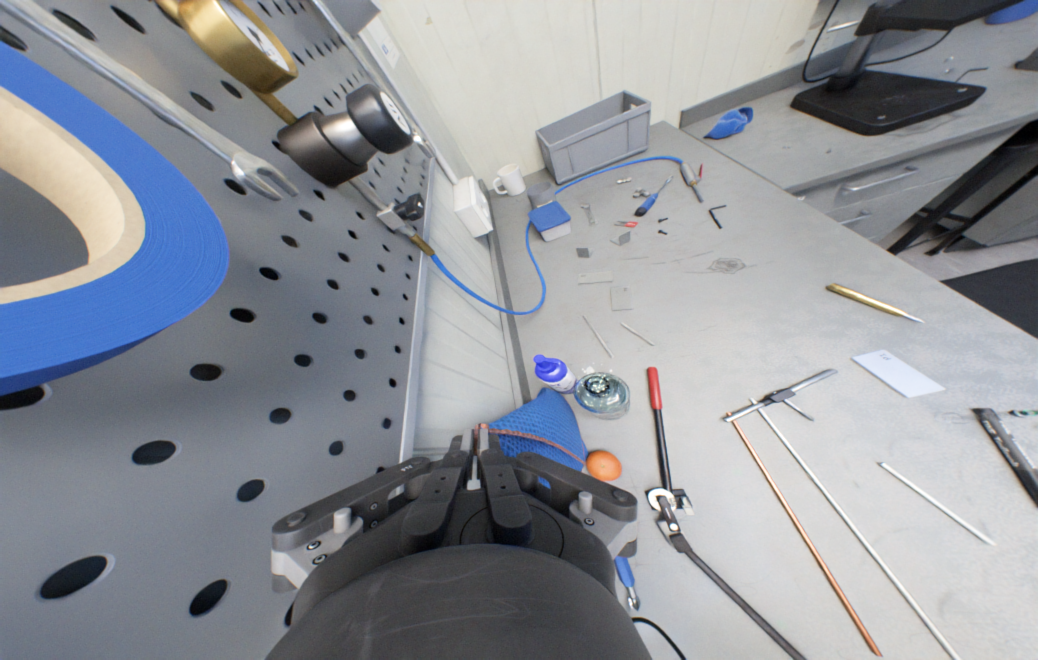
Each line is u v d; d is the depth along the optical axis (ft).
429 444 0.777
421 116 2.053
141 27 0.435
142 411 0.289
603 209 2.514
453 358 1.100
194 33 0.436
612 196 2.572
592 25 2.269
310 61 0.833
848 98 2.271
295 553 0.260
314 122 0.576
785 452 1.174
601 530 0.294
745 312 1.556
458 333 1.231
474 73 2.475
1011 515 0.897
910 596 0.871
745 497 1.142
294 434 0.414
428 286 1.132
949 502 0.954
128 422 0.279
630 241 2.174
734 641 0.954
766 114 2.670
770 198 1.924
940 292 1.288
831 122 2.298
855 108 2.184
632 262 2.049
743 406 1.317
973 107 1.923
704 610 1.016
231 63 0.468
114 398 0.276
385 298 0.740
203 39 0.441
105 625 0.230
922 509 0.967
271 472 0.371
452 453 0.439
